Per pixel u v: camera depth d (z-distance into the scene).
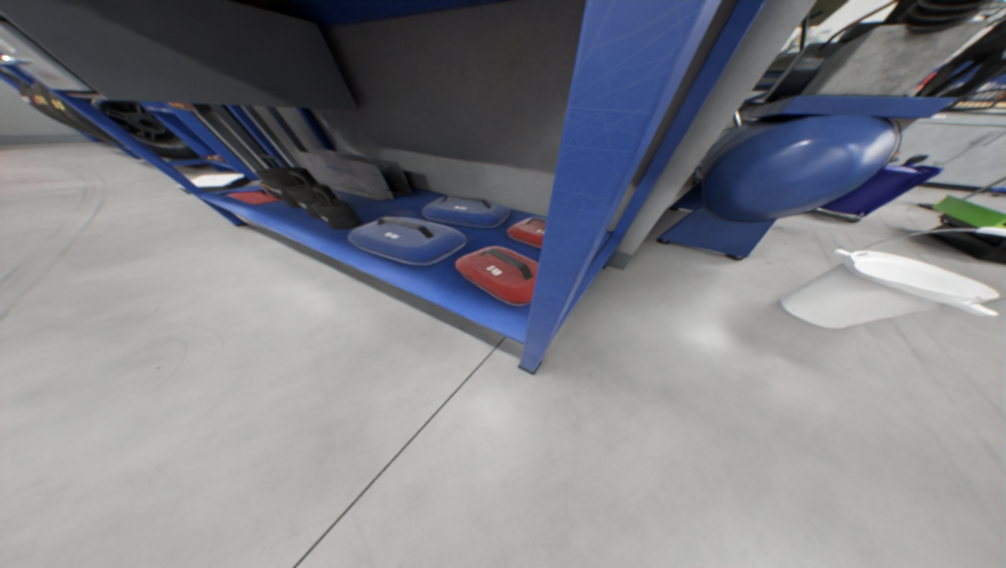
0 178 1.456
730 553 0.313
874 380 0.542
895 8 0.544
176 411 0.424
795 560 0.310
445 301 0.458
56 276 0.716
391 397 0.462
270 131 1.210
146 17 0.473
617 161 0.103
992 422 0.474
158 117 1.499
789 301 0.733
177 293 0.678
